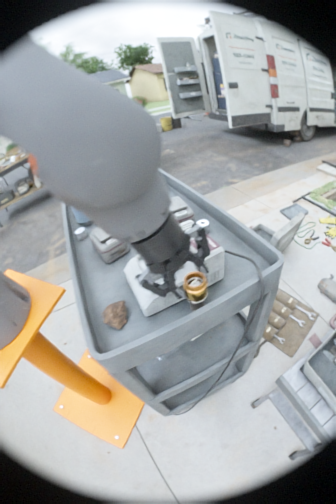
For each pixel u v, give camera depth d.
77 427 0.887
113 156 0.160
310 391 0.464
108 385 1.070
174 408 0.812
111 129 0.149
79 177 0.160
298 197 2.087
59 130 0.132
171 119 5.424
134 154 0.170
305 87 2.736
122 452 0.770
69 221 0.822
